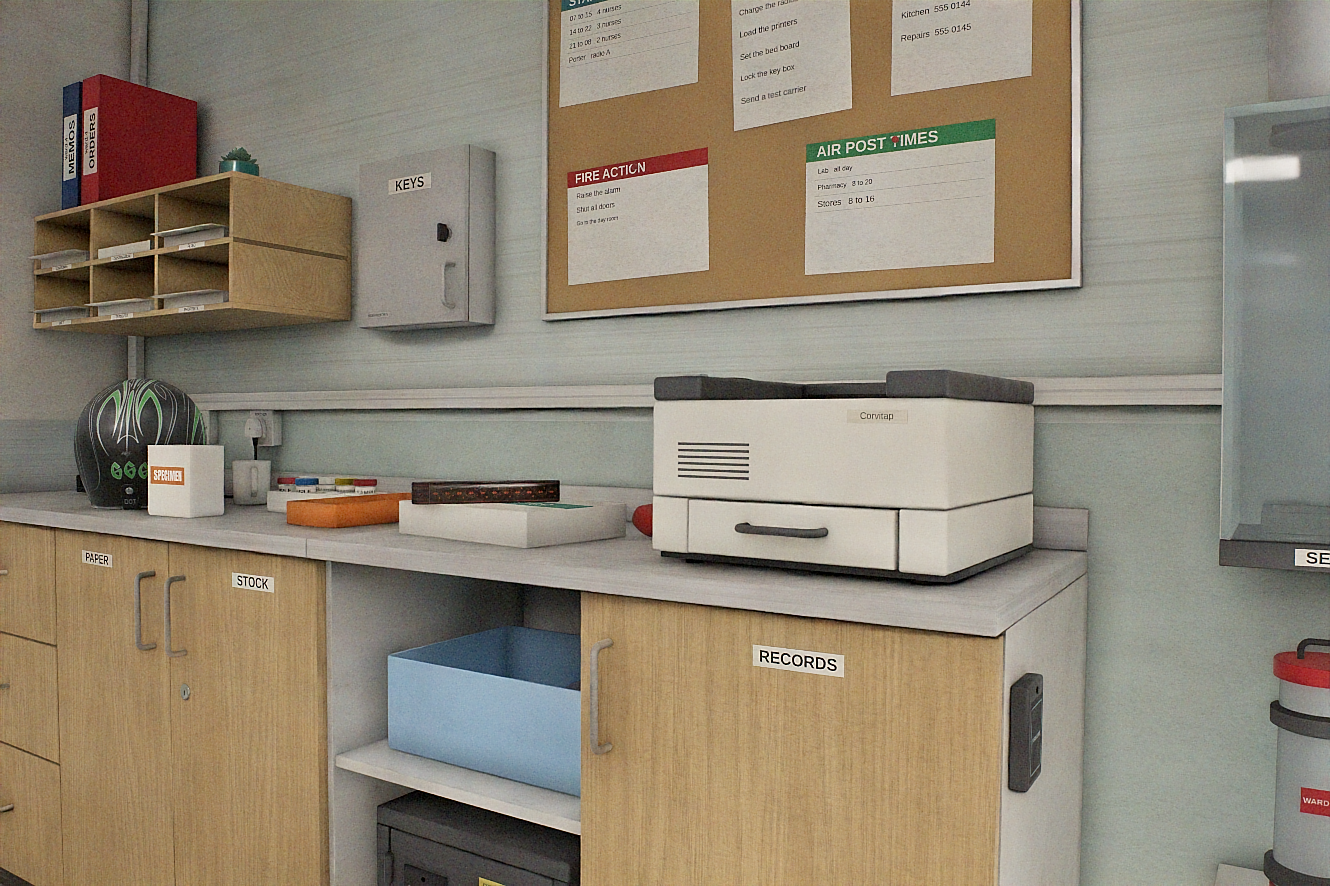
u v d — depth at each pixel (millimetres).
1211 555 1329
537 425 1942
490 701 1471
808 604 1081
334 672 1557
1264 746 1297
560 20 1882
